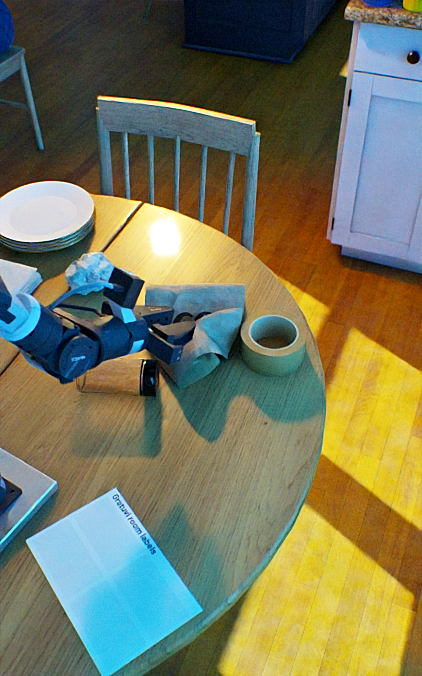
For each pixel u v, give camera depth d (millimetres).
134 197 2852
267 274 1318
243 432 1059
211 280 1309
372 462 1921
